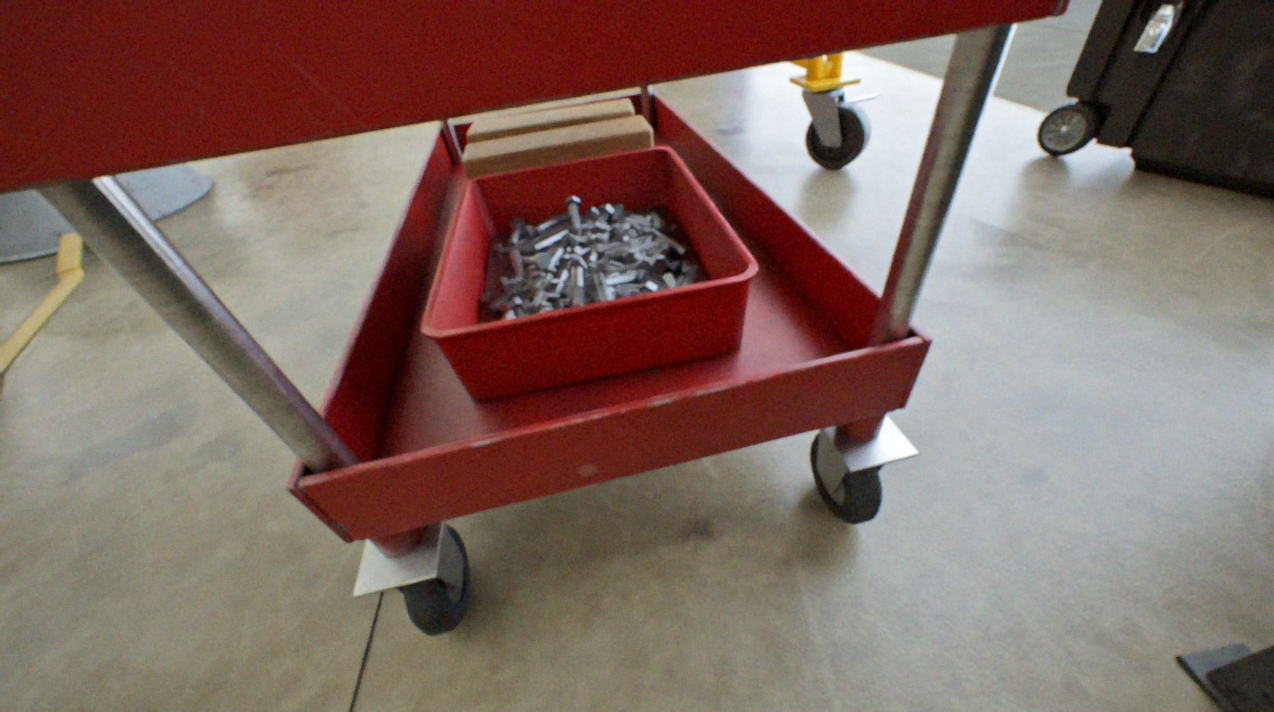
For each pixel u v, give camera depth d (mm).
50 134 166
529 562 505
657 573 482
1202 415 553
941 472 533
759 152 1345
